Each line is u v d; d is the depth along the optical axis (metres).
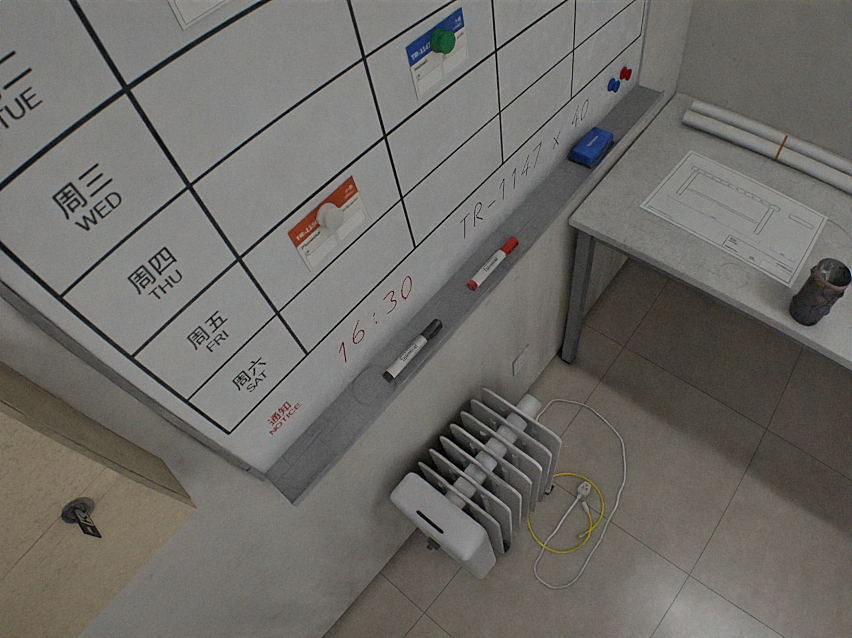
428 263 0.817
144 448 0.552
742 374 1.739
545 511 1.595
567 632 1.377
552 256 1.331
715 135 1.344
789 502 1.460
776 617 1.278
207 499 0.692
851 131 1.187
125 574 0.487
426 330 0.825
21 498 0.345
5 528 0.341
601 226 1.225
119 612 0.643
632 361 1.844
